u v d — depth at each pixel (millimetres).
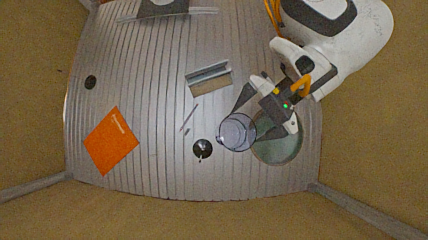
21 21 196
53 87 424
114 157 491
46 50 349
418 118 124
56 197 310
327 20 98
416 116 130
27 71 280
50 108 417
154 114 509
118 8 544
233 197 494
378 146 240
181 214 396
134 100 524
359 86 311
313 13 104
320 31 114
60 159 464
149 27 533
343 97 387
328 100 472
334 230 228
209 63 524
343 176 363
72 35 478
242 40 532
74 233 199
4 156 191
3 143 193
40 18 270
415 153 126
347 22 90
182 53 525
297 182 499
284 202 440
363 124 300
